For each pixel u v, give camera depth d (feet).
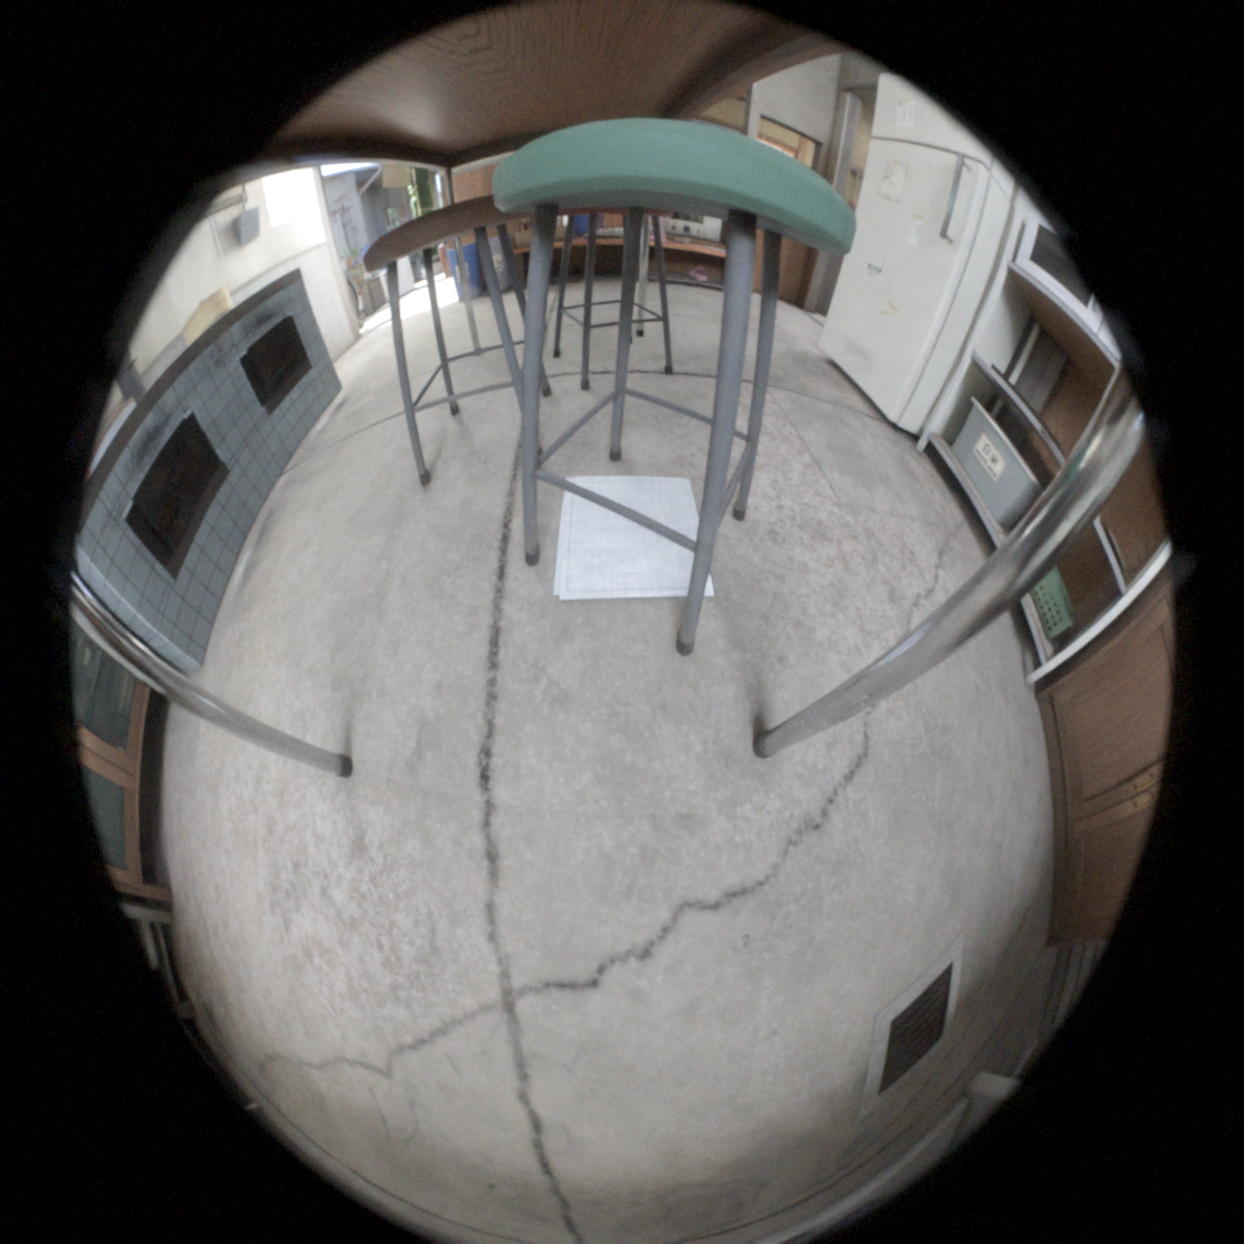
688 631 1.228
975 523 2.127
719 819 1.089
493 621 1.393
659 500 1.703
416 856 0.966
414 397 2.395
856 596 1.525
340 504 1.769
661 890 0.983
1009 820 0.873
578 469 1.813
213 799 0.753
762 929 0.902
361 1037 0.491
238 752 0.956
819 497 1.843
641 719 1.242
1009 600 0.225
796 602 1.486
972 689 1.294
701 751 1.195
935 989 0.550
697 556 0.971
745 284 0.415
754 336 3.280
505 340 1.241
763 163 0.166
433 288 1.202
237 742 0.979
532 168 0.227
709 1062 0.647
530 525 1.314
